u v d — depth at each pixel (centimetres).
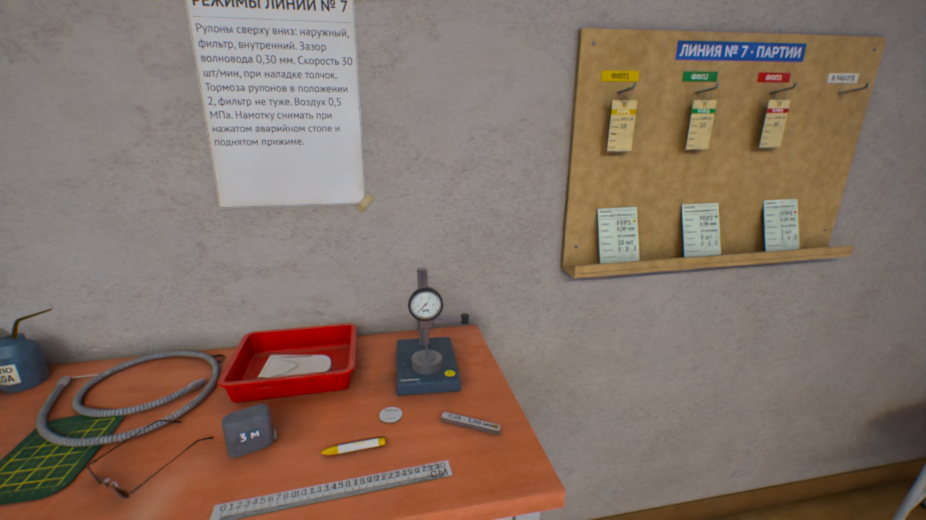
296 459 62.7
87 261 84.7
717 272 114.1
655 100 94.9
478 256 99.9
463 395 76.9
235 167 84.4
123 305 88.5
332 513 54.0
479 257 100.1
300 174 87.0
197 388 78.8
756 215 109.2
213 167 83.7
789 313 123.3
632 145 97.1
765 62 96.9
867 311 128.9
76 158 79.1
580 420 121.0
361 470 60.6
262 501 55.7
